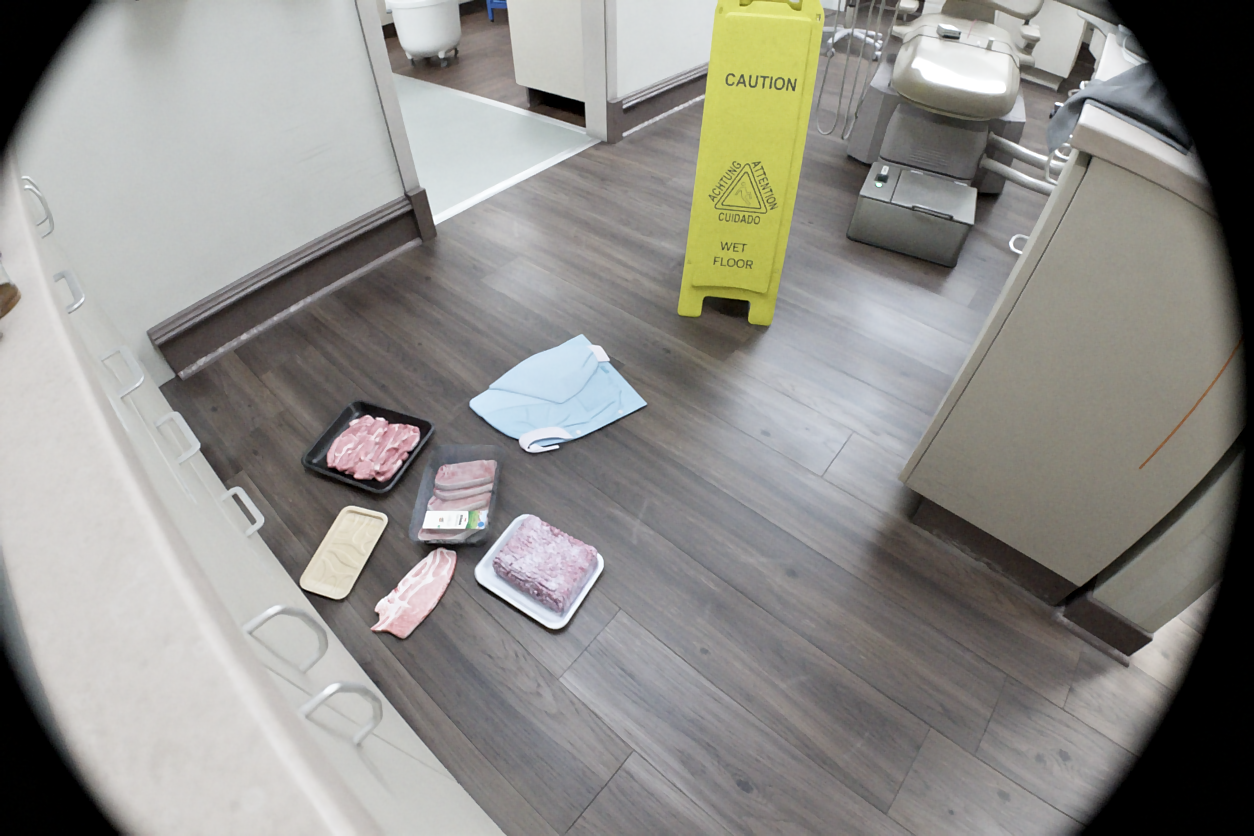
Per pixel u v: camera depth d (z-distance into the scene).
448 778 0.742
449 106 2.962
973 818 0.810
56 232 1.168
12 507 0.242
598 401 1.447
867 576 1.120
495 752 0.926
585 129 2.661
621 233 2.019
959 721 0.920
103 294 1.325
